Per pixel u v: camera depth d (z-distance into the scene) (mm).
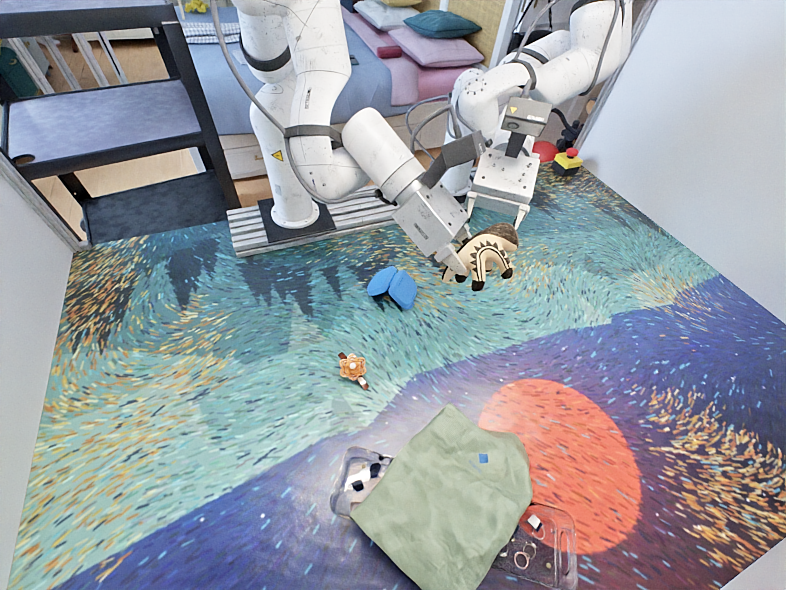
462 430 583
